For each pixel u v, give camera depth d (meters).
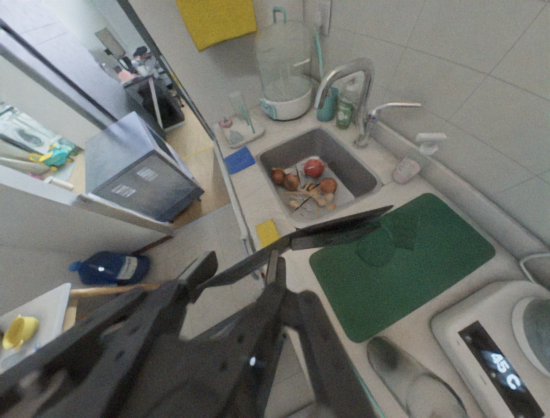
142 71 1.790
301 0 0.526
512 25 0.187
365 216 0.119
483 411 0.203
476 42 0.231
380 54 0.388
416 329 0.279
